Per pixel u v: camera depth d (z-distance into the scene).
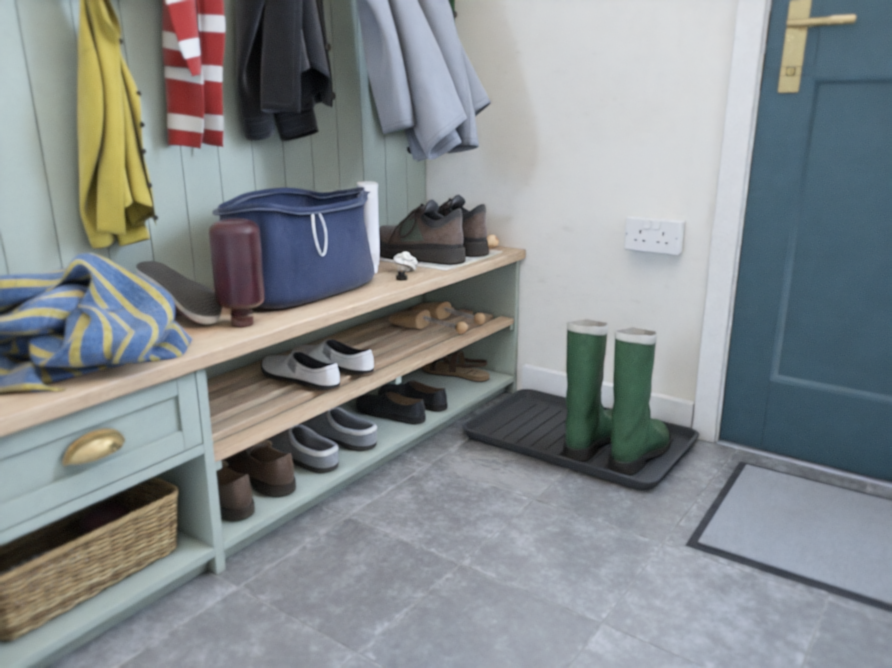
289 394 1.706
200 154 1.684
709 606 1.378
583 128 2.027
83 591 1.298
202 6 1.557
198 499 1.448
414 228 2.027
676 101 1.869
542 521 1.648
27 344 1.213
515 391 2.360
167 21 1.514
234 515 1.537
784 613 1.361
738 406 1.970
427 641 1.291
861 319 1.763
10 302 1.257
